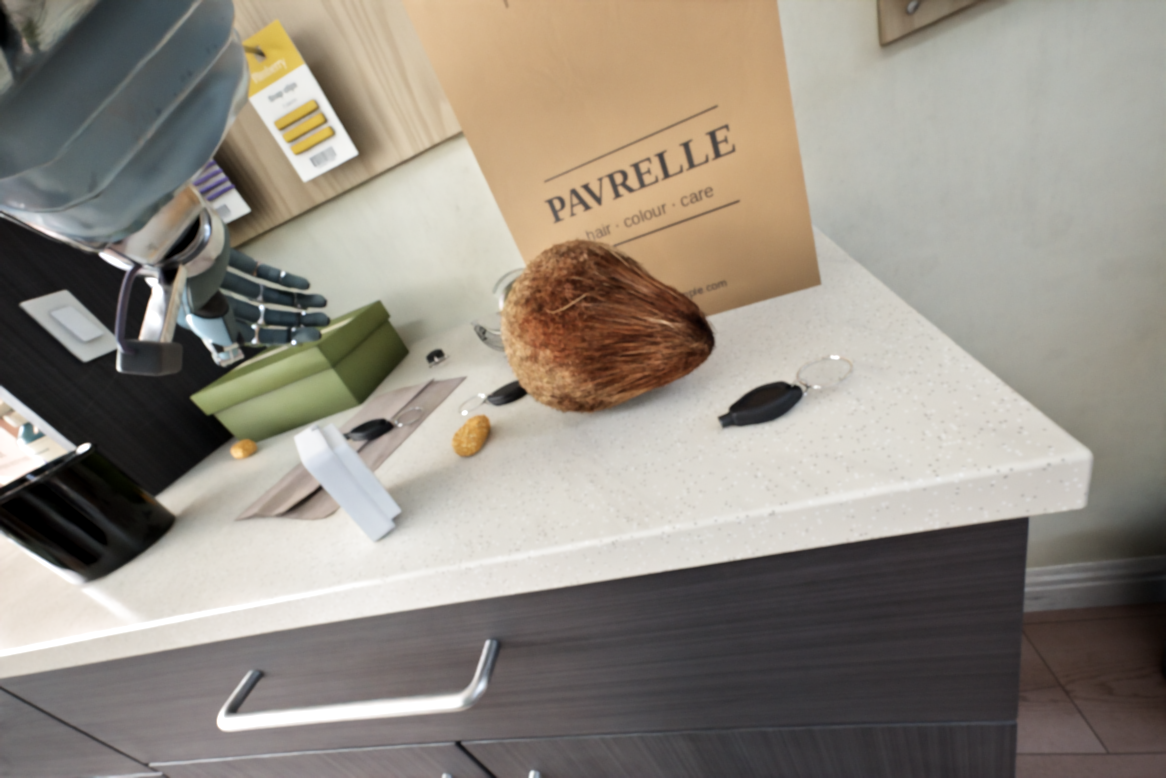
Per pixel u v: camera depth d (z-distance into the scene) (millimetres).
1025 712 769
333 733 420
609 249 289
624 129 326
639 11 290
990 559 215
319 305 468
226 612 306
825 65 494
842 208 564
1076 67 475
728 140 319
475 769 427
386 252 664
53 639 363
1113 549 793
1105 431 680
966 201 546
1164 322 593
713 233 354
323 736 426
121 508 430
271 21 520
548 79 319
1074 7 452
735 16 283
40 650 366
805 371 275
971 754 307
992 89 490
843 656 269
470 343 603
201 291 329
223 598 317
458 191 607
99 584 417
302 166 564
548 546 237
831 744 324
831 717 305
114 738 485
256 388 555
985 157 521
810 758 338
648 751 365
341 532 329
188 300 334
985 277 587
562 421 339
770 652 275
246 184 620
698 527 213
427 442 399
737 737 335
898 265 591
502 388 407
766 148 317
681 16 288
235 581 329
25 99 72
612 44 301
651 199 349
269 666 363
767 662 281
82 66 76
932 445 198
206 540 408
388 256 667
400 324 725
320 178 604
